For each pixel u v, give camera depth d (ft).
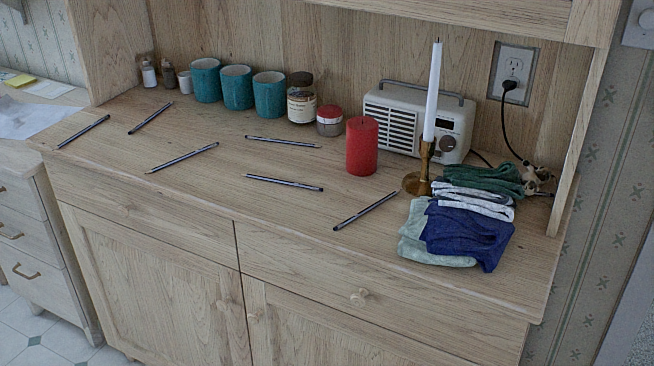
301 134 4.331
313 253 3.465
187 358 5.047
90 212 4.549
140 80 5.144
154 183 3.802
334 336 3.831
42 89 6.020
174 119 4.563
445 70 3.921
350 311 3.582
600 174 3.795
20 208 5.087
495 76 3.790
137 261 4.576
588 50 3.399
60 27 5.734
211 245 3.945
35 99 5.824
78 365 5.945
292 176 3.849
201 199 3.642
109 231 4.540
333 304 3.629
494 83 3.816
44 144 4.256
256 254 3.748
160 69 5.293
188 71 4.964
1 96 5.901
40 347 6.146
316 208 3.545
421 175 3.681
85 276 5.188
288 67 4.562
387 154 4.073
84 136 4.350
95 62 4.631
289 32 4.382
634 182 3.708
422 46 3.911
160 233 4.184
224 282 4.107
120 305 5.151
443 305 3.160
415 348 3.466
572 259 4.241
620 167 3.703
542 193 3.609
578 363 4.730
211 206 3.607
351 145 3.731
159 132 4.386
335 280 3.496
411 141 3.922
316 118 4.547
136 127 4.409
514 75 3.717
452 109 3.725
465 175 3.334
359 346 3.755
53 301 5.838
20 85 6.077
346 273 3.414
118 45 4.802
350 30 4.117
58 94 5.907
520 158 3.905
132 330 5.304
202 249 4.025
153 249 4.352
